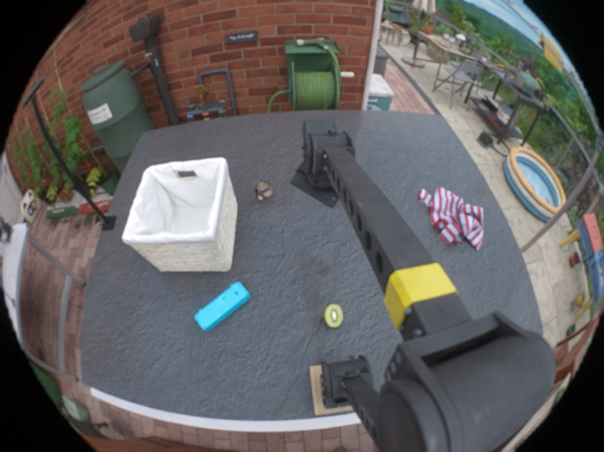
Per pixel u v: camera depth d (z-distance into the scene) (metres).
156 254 0.613
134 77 1.332
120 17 0.885
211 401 0.514
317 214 0.834
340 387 0.375
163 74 1.338
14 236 0.797
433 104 2.925
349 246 0.770
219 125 1.114
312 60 1.449
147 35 0.999
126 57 1.180
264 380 0.556
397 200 0.870
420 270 0.152
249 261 0.740
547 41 0.580
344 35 1.315
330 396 0.384
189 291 0.682
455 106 2.962
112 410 0.994
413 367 0.092
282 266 0.733
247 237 0.785
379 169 0.953
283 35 1.299
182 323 0.628
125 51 1.136
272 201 0.862
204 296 0.676
